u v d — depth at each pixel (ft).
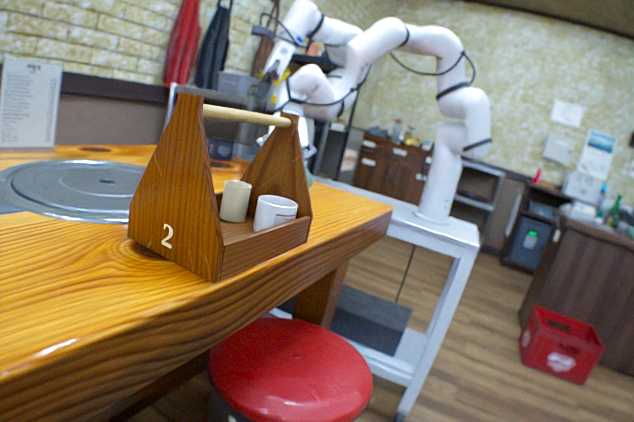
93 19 3.804
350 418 1.976
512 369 5.203
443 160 3.456
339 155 8.924
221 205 1.706
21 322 0.720
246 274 1.313
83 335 0.757
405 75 12.496
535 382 4.916
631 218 5.800
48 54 3.494
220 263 1.155
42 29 3.314
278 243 1.480
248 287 1.352
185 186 1.153
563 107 10.189
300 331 2.598
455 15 11.320
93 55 4.003
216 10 5.288
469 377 4.843
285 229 1.496
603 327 5.577
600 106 9.621
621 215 5.989
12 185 1.551
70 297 0.875
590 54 9.483
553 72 10.165
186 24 4.854
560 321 5.823
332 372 2.214
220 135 6.689
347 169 9.543
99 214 1.420
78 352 0.736
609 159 9.716
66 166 2.025
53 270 0.970
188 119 1.110
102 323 0.818
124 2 4.083
